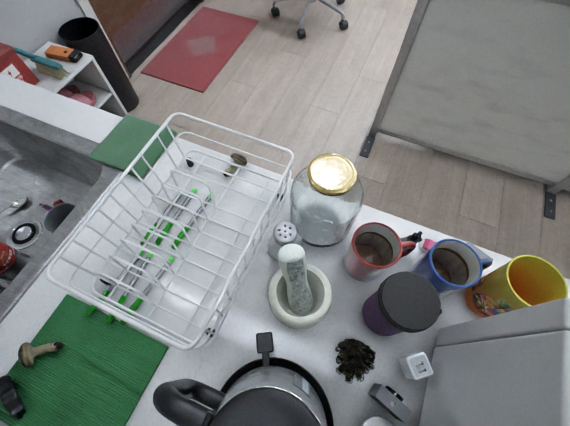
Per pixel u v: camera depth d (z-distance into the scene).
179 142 0.704
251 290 0.547
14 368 0.490
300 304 0.454
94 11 1.670
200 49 2.169
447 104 1.437
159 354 0.497
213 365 0.493
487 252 0.573
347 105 1.914
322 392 0.454
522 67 1.182
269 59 2.123
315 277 0.467
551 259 1.442
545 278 0.447
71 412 0.462
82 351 0.500
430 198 1.602
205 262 0.572
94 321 0.521
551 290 0.439
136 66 2.108
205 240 0.592
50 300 0.543
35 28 1.451
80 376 0.484
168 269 0.567
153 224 0.609
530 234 1.502
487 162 1.610
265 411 0.276
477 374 0.353
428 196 1.607
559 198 1.591
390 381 0.479
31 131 0.723
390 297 0.401
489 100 1.340
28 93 0.784
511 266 0.473
